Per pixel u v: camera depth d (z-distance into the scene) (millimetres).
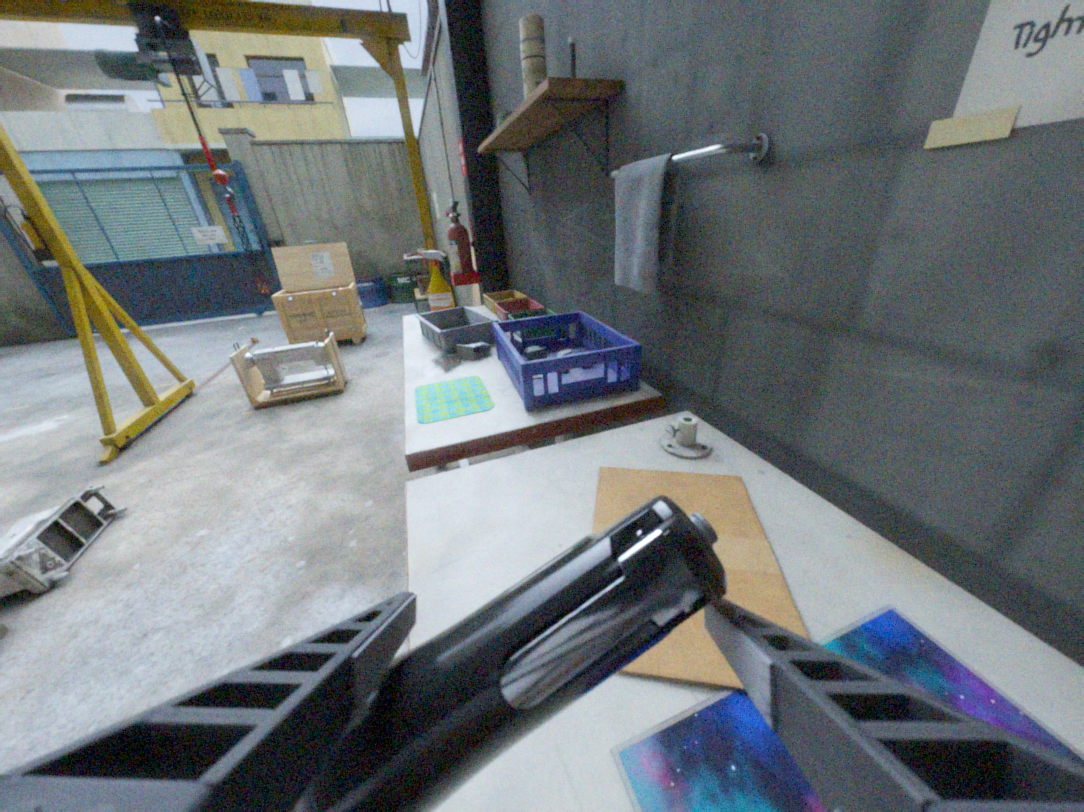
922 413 412
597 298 1101
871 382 454
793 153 486
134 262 5155
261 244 5546
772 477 556
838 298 470
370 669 86
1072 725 281
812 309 504
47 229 2119
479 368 1040
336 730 74
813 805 250
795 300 525
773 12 474
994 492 369
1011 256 327
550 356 1074
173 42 1982
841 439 503
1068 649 342
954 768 56
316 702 68
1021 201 316
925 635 342
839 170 440
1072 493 321
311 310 3871
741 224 583
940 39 341
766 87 502
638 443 659
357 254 6101
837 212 451
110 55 1935
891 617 358
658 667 330
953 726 58
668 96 673
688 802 256
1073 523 324
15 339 5133
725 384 684
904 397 425
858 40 398
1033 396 332
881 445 457
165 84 2081
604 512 507
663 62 668
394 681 95
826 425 519
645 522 102
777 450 605
